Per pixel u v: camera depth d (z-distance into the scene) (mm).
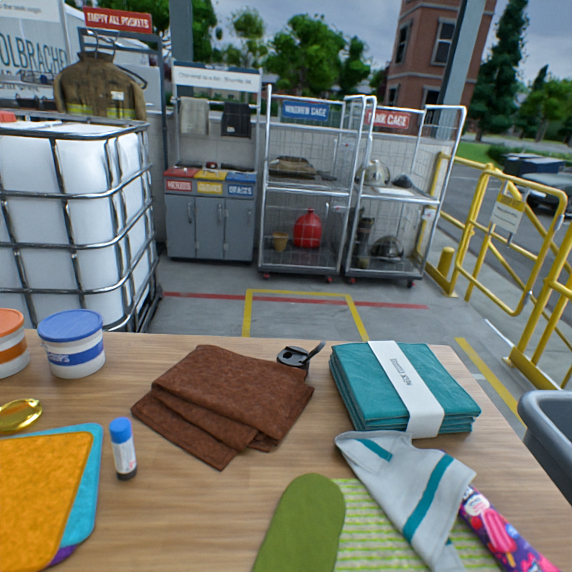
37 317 1702
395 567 447
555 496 560
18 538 435
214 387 657
